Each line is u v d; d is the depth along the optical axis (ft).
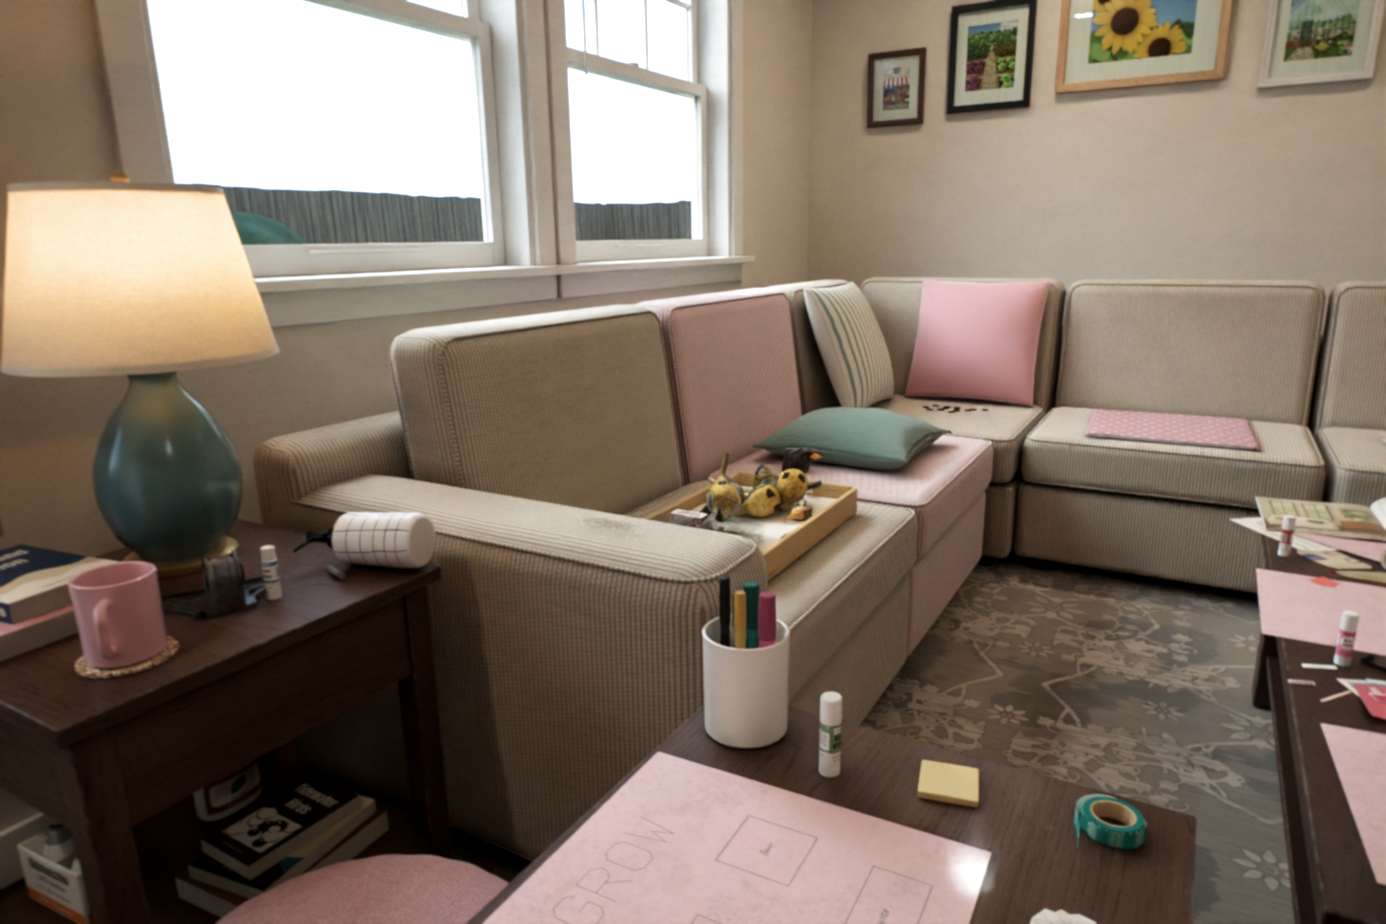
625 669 3.939
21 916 3.907
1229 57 10.140
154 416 3.920
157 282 3.588
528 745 4.378
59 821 3.095
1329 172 9.913
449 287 7.019
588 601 3.960
